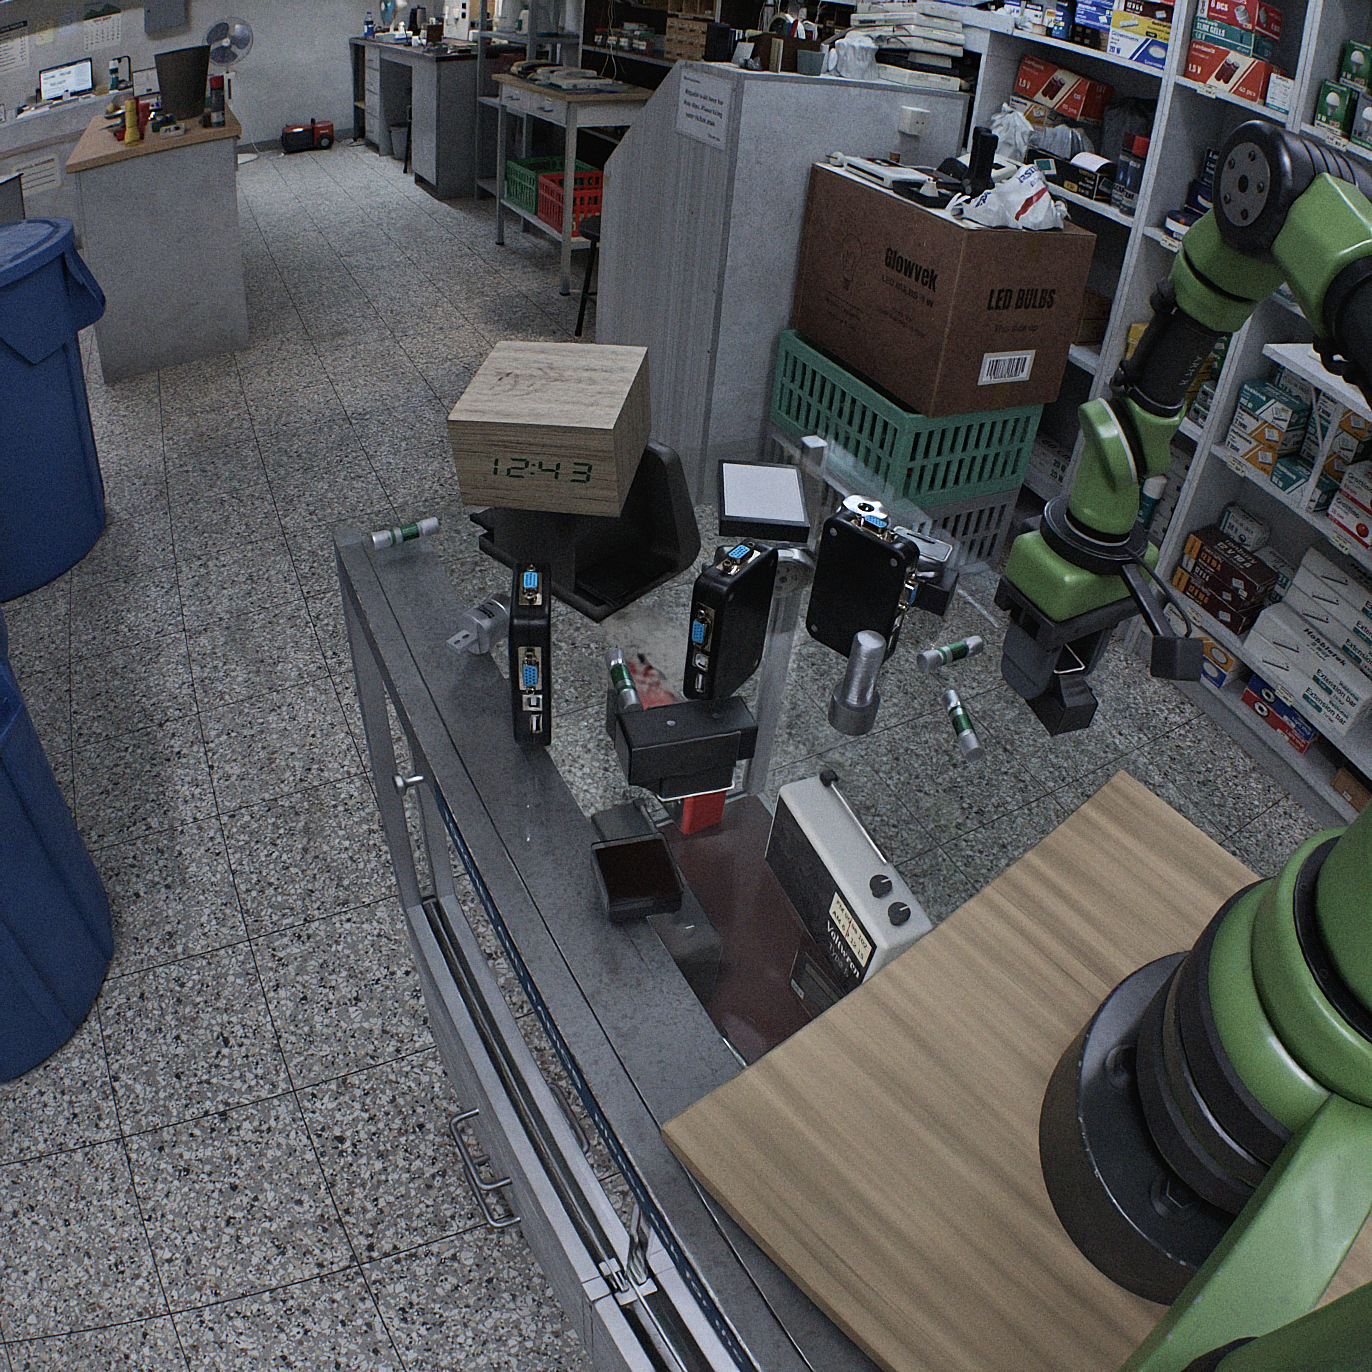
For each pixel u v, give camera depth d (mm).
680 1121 397
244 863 1626
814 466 938
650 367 2647
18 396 1865
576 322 3605
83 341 3442
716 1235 379
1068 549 553
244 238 4512
